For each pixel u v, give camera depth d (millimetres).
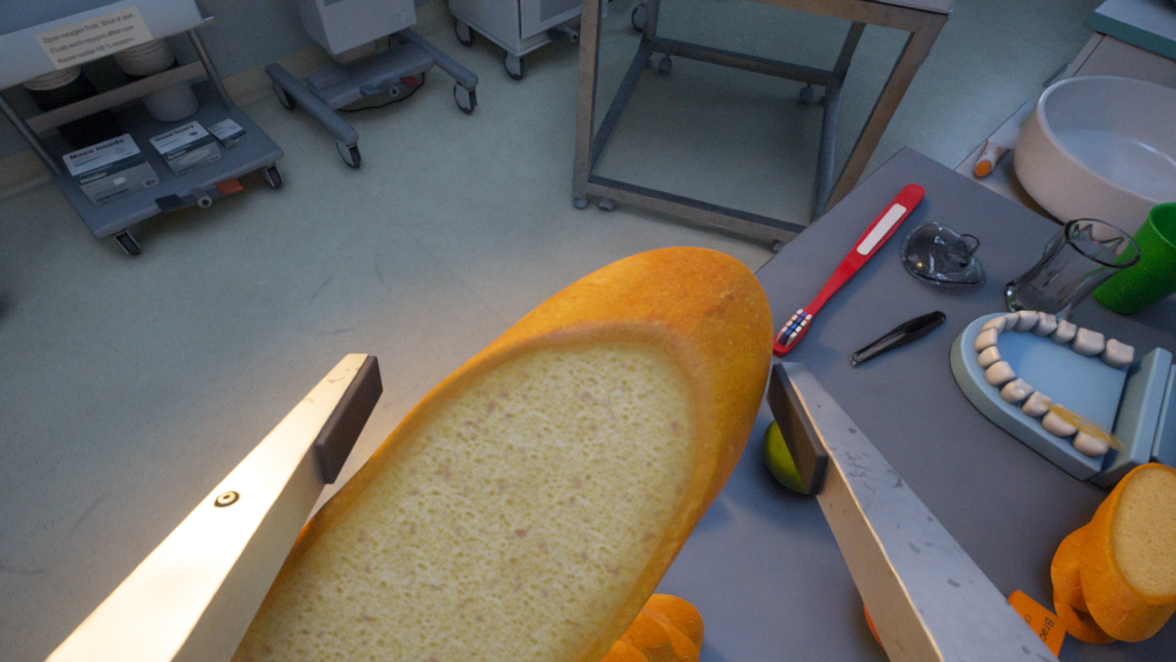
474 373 121
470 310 1604
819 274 679
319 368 1480
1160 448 511
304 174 1892
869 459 108
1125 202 987
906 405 583
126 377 1443
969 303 663
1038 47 2540
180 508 1266
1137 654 462
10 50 1211
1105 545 451
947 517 519
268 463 106
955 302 663
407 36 2103
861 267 682
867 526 95
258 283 1628
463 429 120
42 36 1231
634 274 134
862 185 773
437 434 120
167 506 1268
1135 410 542
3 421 1365
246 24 1953
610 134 1913
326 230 1754
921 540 92
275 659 116
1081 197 1032
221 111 1817
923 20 1172
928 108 2246
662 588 475
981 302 664
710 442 119
